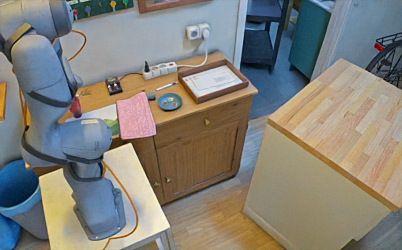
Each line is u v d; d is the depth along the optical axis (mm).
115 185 1031
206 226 1837
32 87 581
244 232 1811
